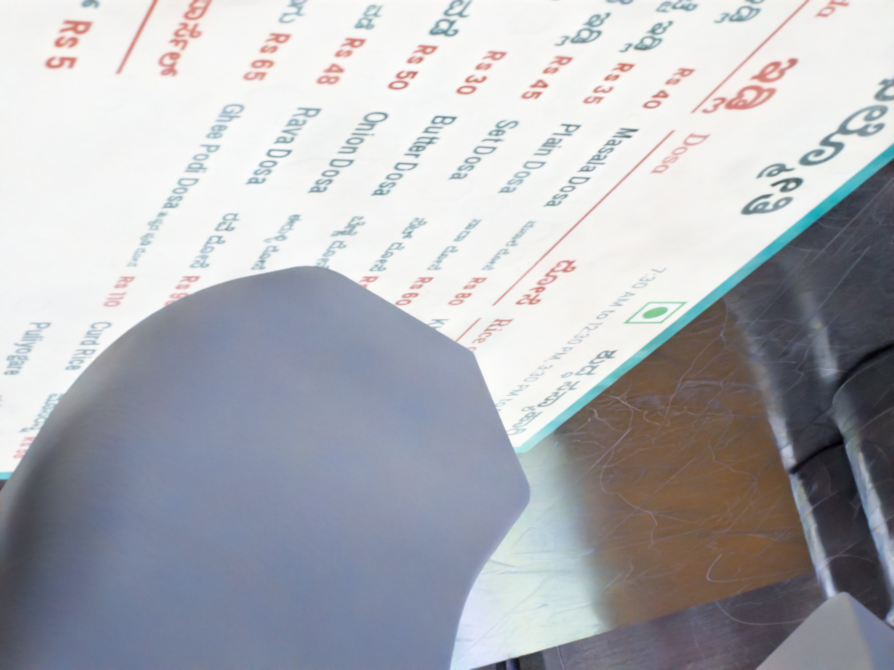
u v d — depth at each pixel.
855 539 0.465
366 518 0.072
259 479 0.068
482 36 0.230
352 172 0.258
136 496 0.061
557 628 0.629
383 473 0.078
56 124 0.225
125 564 0.057
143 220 0.257
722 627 1.530
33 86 0.215
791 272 0.343
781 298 0.356
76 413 0.067
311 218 0.270
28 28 0.203
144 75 0.220
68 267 0.265
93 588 0.055
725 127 0.273
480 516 0.081
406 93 0.240
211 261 0.276
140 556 0.058
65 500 0.059
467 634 0.601
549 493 0.454
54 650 0.051
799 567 0.632
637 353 0.364
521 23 0.229
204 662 0.055
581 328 0.342
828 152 0.291
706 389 0.402
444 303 0.314
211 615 0.058
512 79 0.243
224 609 0.058
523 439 0.402
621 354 0.362
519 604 0.575
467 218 0.283
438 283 0.305
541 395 0.375
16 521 0.059
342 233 0.277
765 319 0.366
